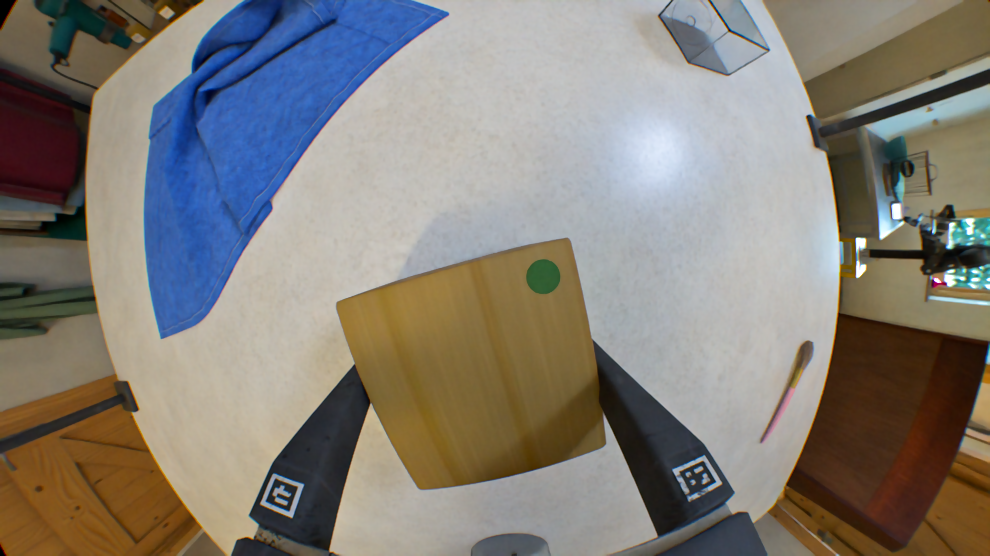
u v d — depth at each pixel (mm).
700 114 186
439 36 163
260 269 171
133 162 120
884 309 892
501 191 182
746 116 191
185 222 134
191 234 141
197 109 117
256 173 153
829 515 502
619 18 169
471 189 180
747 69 184
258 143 152
